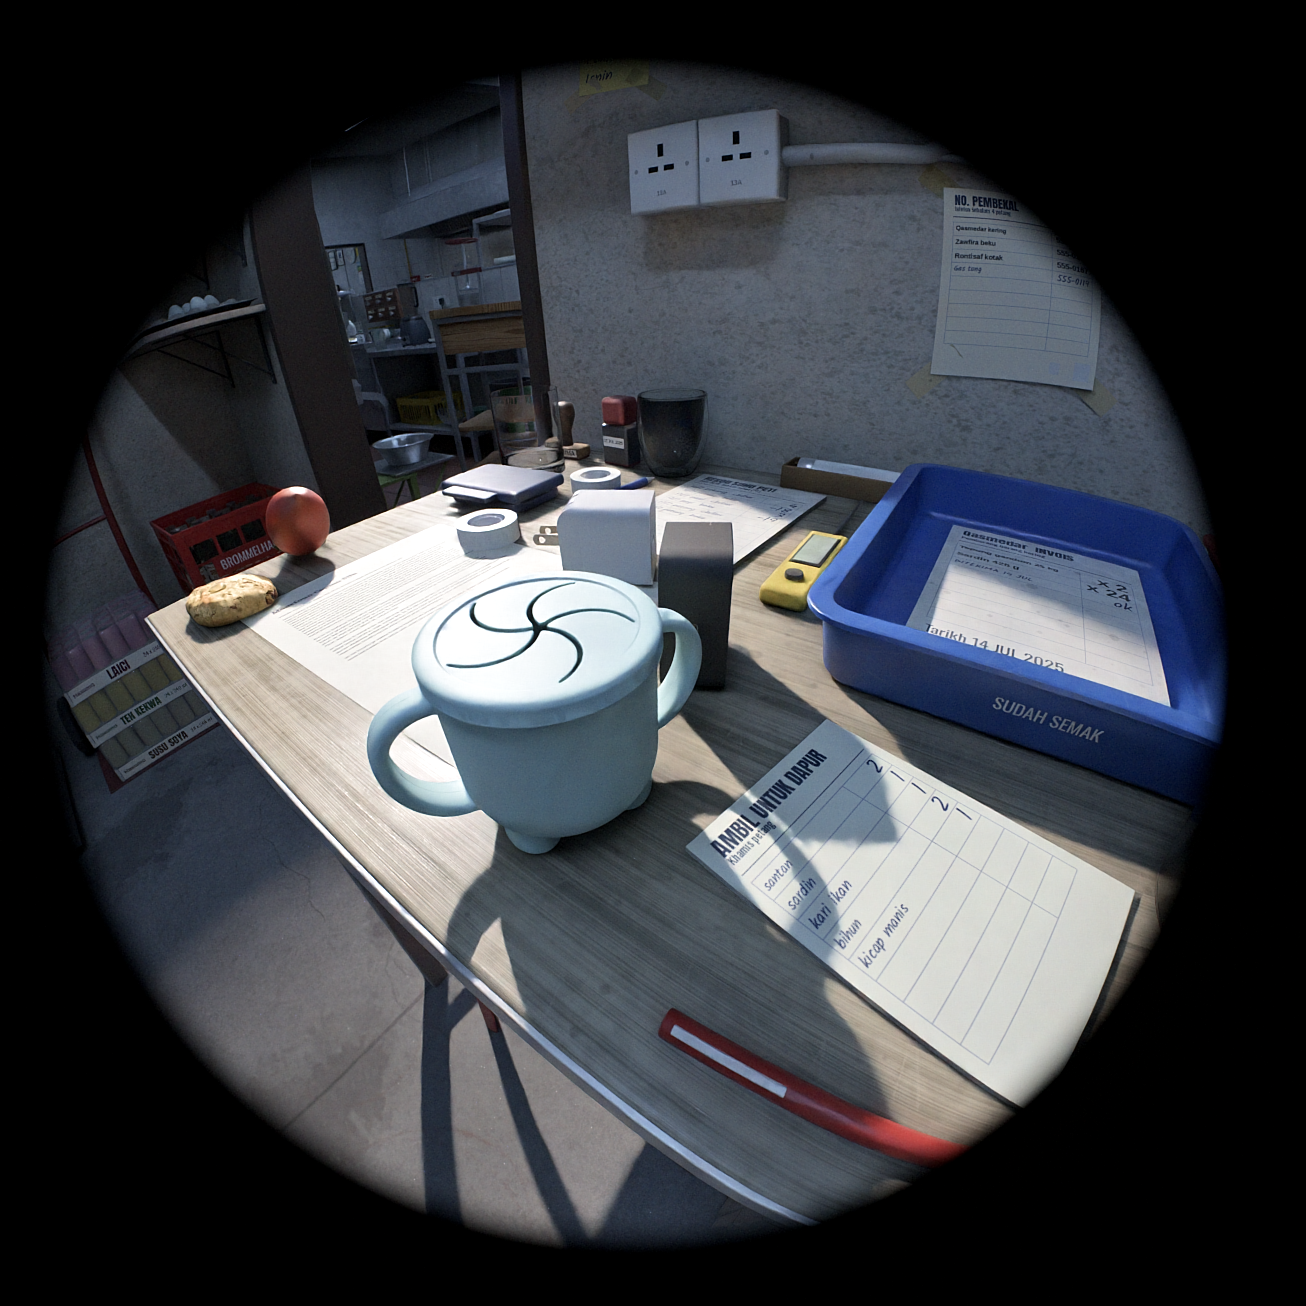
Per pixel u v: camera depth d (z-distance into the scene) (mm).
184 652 348
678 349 615
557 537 383
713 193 467
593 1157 638
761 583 385
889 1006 150
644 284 595
